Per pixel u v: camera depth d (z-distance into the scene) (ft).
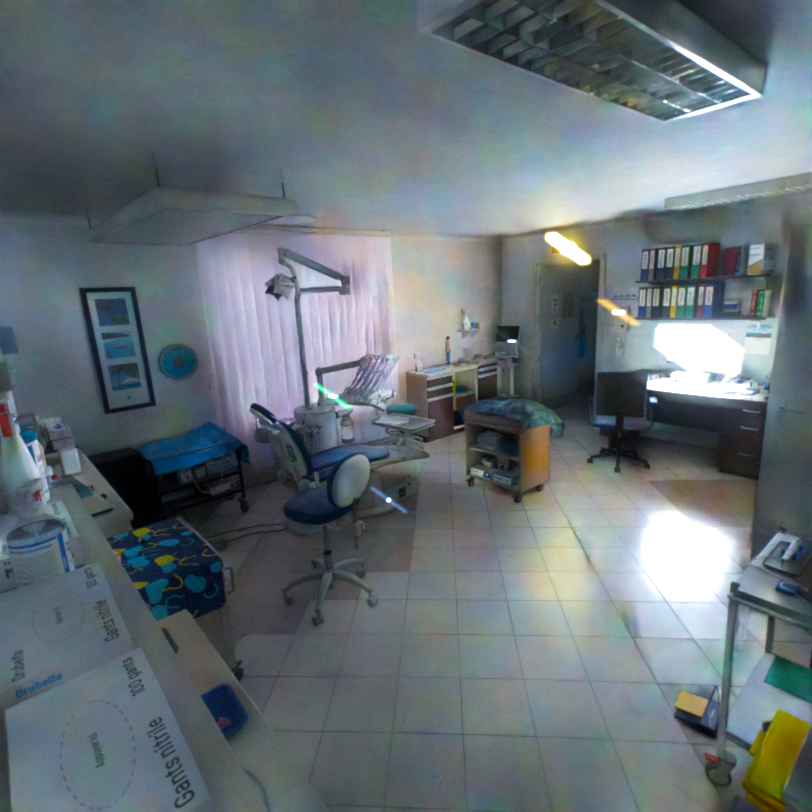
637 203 14.880
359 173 9.034
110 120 5.956
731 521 12.330
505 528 12.470
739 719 6.024
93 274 12.513
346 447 14.338
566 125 6.966
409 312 19.428
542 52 4.140
